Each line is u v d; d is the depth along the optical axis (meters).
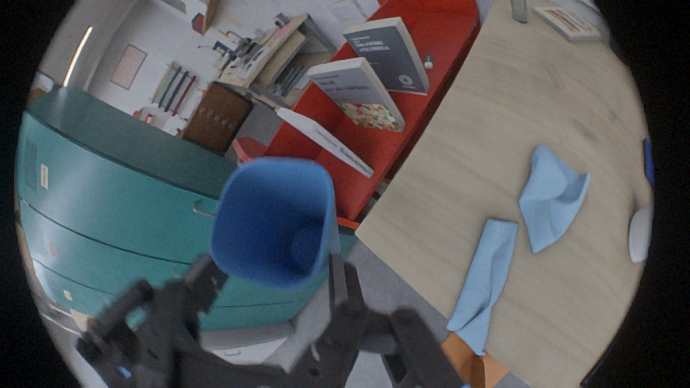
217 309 0.770
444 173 0.226
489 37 0.215
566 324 0.066
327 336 0.051
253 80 1.020
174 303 0.051
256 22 1.346
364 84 0.293
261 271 0.108
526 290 0.124
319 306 1.260
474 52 0.231
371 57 0.358
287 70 1.397
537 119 0.155
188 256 0.554
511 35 0.184
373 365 0.894
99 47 0.787
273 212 0.148
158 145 0.518
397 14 0.413
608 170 0.064
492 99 0.203
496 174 0.184
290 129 0.440
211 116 2.714
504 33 0.194
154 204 0.409
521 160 0.166
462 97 0.233
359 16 0.449
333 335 0.052
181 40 2.099
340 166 0.472
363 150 0.447
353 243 1.249
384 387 0.787
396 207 0.252
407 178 0.255
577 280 0.078
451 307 0.172
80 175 0.203
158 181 0.395
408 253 0.224
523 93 0.171
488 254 0.158
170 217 0.459
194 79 2.612
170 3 1.211
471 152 0.210
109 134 0.312
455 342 0.697
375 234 0.258
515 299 0.129
